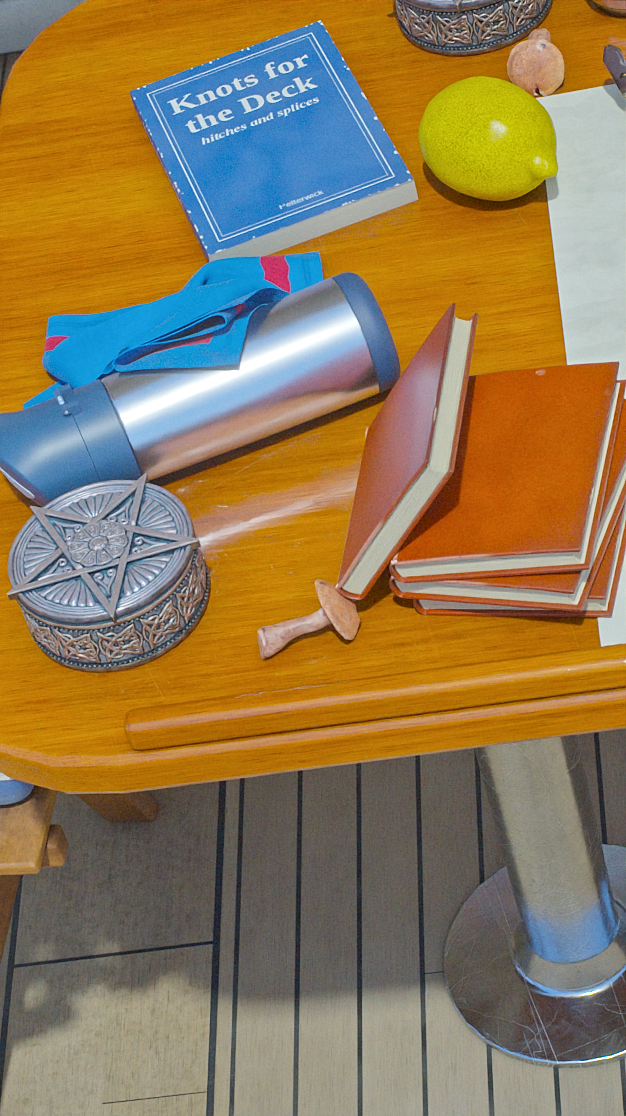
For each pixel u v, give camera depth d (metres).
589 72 1.929
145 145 1.974
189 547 1.627
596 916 2.267
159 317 1.789
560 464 1.593
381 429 1.674
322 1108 2.297
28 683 1.645
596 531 1.570
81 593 1.619
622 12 1.955
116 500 1.663
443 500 1.603
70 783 1.610
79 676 1.641
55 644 1.634
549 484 1.584
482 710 1.564
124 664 1.632
